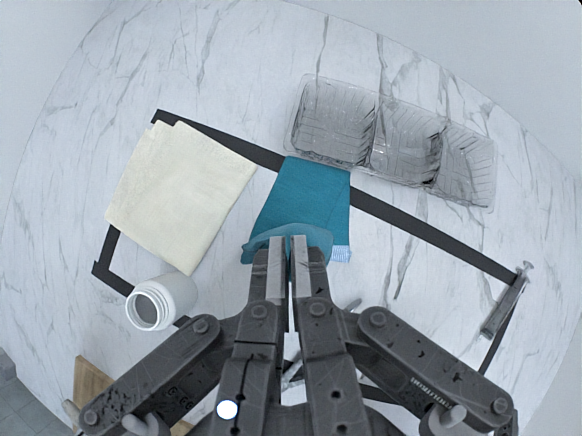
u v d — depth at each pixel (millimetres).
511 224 284
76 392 261
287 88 291
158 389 60
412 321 280
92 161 289
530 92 224
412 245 283
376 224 284
